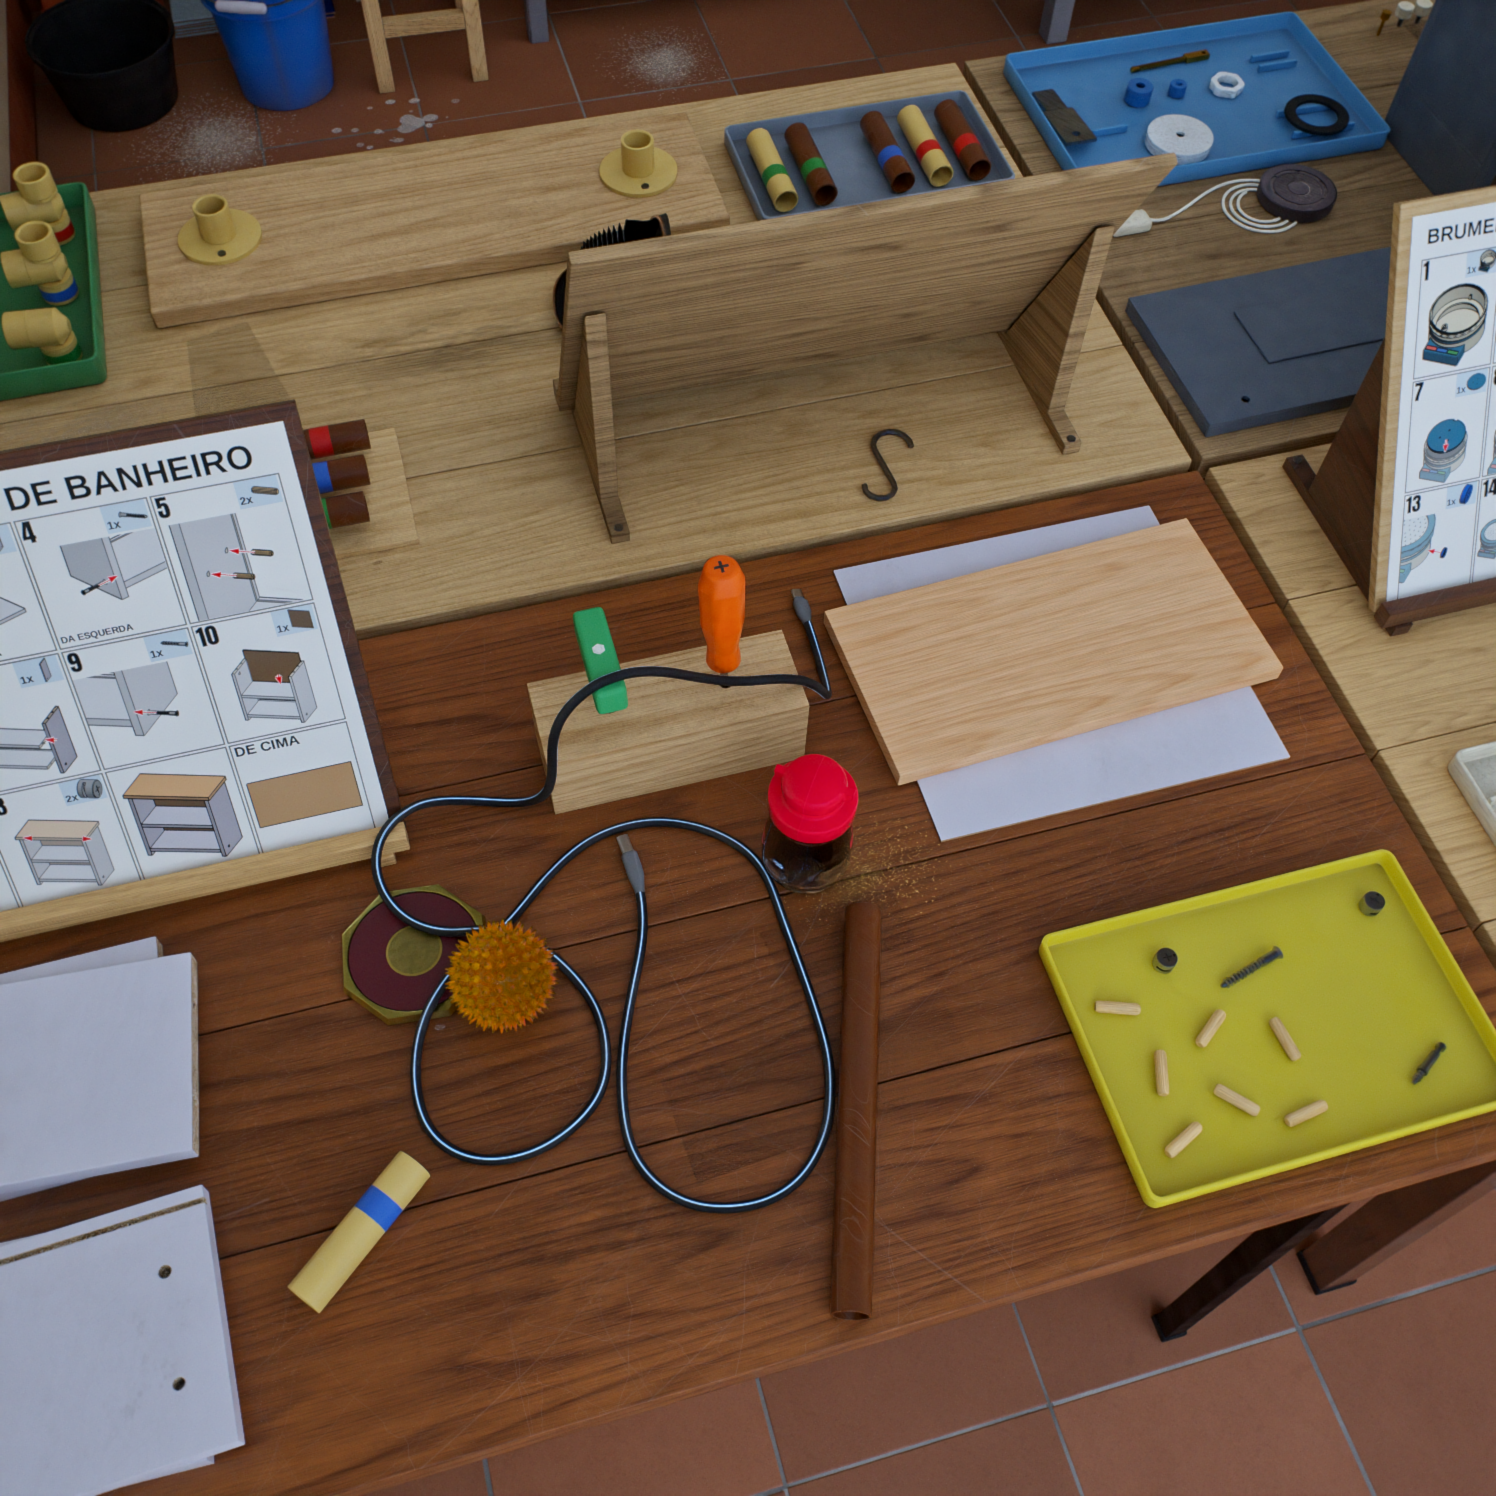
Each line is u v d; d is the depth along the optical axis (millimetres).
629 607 1195
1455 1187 1374
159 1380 850
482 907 1049
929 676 1143
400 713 1136
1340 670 1176
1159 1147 963
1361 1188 954
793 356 1294
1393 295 1082
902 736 1113
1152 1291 1691
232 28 2685
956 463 1288
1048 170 1508
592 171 1458
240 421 915
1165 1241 934
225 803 1020
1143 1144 964
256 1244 921
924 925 1048
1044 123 1521
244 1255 917
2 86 2600
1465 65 1417
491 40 2968
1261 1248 1359
